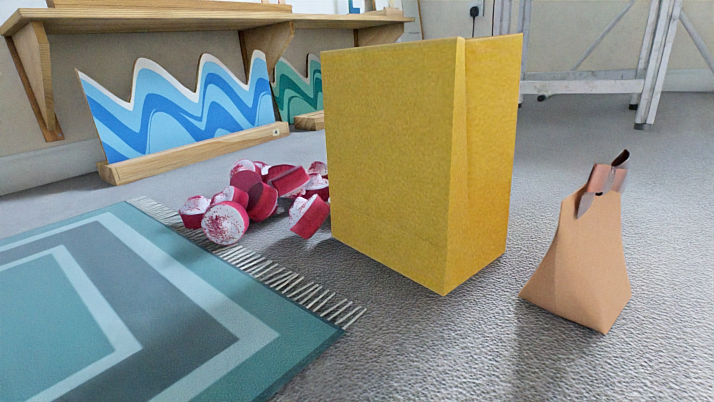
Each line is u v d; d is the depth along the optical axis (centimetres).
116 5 79.3
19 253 57.5
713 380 27.3
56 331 38.5
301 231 52.4
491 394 28.0
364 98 40.8
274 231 58.6
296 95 156.0
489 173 41.0
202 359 33.2
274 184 62.8
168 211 70.4
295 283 44.0
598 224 33.4
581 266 30.8
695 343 30.7
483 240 44.0
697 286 37.5
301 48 159.7
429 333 34.8
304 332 35.5
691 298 35.9
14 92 91.3
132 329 37.9
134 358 33.9
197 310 40.1
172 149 102.9
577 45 176.5
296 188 61.8
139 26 94.8
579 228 30.8
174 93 102.3
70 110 101.1
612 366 29.4
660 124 103.7
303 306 39.4
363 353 33.1
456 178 36.1
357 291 42.0
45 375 32.8
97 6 76.7
